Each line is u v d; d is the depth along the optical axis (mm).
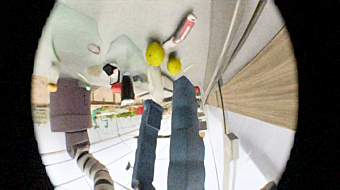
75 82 332
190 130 84
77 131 335
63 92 272
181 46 335
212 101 926
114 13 152
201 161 80
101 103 1741
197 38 296
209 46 330
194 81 914
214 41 240
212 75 416
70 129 276
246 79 171
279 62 58
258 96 127
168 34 264
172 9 180
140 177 105
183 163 65
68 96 291
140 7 160
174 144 80
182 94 106
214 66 329
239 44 125
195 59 456
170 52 365
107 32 194
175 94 111
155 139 150
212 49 294
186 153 67
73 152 288
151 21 205
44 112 2365
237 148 287
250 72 147
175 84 120
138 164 113
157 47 266
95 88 2358
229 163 530
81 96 364
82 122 348
